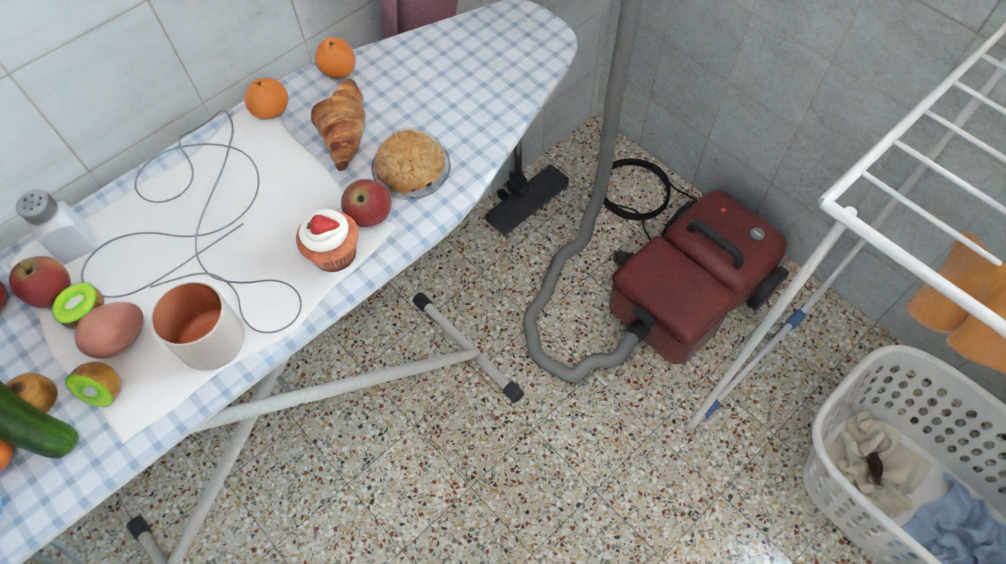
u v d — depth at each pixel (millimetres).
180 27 1054
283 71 1241
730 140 1828
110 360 861
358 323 1864
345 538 1604
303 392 1291
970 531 1541
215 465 1689
